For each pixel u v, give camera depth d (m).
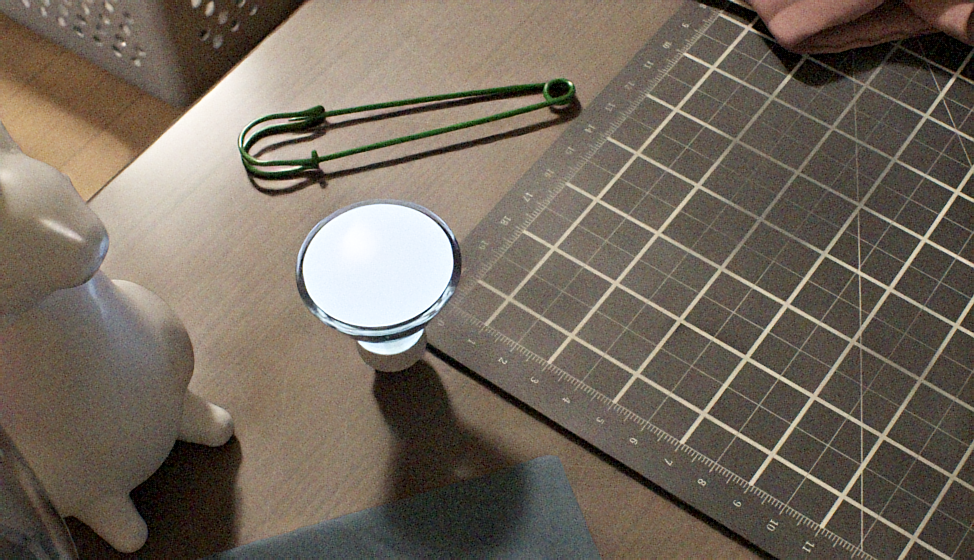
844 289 0.509
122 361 0.430
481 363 0.500
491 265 0.522
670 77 0.568
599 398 0.490
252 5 1.764
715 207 0.532
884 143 0.545
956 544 0.453
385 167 0.553
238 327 0.516
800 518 0.462
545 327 0.507
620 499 0.472
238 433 0.492
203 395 0.501
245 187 0.551
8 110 1.697
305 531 0.462
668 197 0.535
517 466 0.473
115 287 0.432
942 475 0.467
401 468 0.482
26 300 0.384
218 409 0.485
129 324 0.433
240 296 0.524
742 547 0.460
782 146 0.546
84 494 0.450
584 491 0.474
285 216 0.543
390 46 0.588
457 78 0.576
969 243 0.517
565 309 0.510
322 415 0.495
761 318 0.504
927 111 0.552
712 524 0.465
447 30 0.591
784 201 0.532
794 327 0.502
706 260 0.519
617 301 0.511
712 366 0.495
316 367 0.505
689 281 0.514
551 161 0.547
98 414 0.431
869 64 0.567
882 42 0.570
